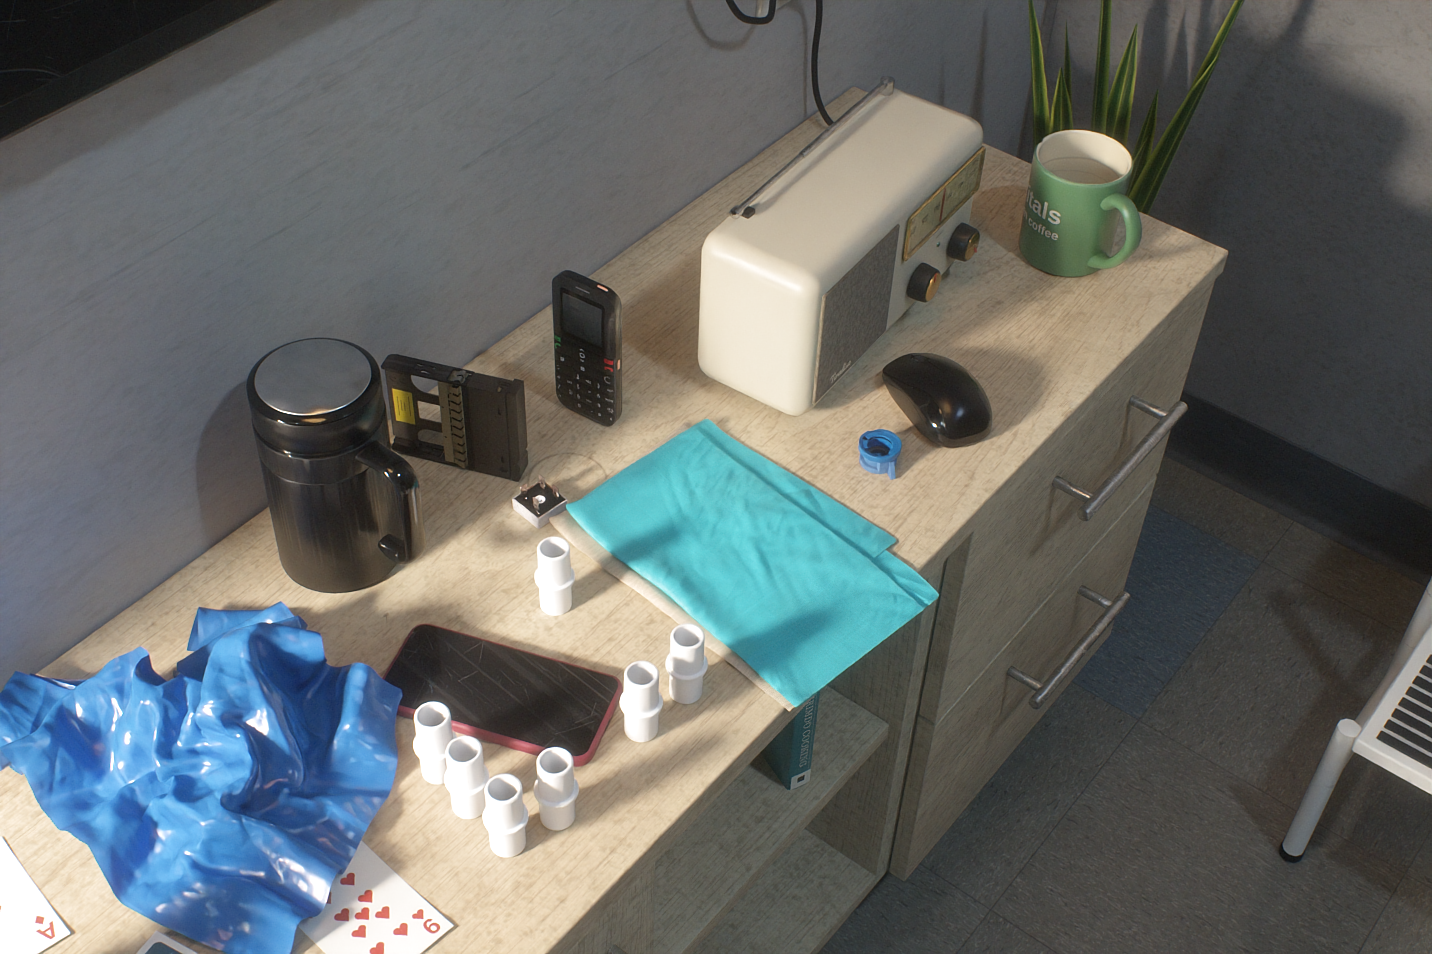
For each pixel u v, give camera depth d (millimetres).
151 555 1205
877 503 1300
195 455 1194
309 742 1108
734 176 1587
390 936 1033
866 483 1314
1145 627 2018
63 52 865
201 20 926
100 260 1047
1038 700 1573
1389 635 2021
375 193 1217
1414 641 1797
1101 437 1488
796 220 1301
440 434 1337
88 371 1080
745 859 1396
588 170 1411
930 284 1398
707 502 1283
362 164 1193
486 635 1199
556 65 1314
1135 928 1740
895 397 1371
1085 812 1835
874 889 1762
